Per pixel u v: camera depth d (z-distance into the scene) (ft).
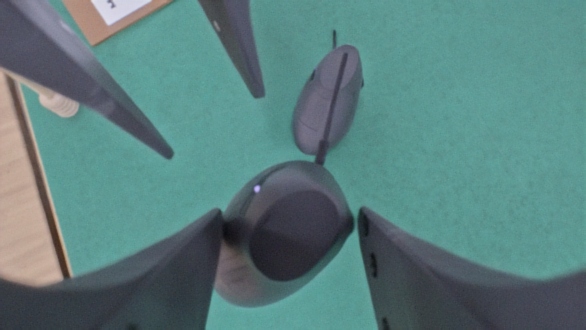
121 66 1.138
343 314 0.970
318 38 1.163
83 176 1.056
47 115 1.100
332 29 1.171
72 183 1.051
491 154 1.075
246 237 0.422
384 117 1.101
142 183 1.052
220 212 0.475
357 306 0.975
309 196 0.383
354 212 1.034
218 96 1.115
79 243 1.012
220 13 0.386
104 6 1.175
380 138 1.085
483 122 1.098
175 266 0.305
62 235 1.017
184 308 0.333
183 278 0.327
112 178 1.055
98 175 1.057
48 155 1.070
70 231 1.019
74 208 1.034
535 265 1.001
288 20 1.178
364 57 1.148
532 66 1.142
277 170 0.459
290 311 0.972
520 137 1.087
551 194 1.047
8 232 1.183
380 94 1.118
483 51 1.154
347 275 0.994
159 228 1.022
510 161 1.070
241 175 1.058
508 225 1.026
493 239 1.017
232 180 1.054
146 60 1.143
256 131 1.089
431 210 1.036
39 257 1.165
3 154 1.244
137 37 1.162
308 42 1.160
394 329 0.346
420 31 1.170
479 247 1.012
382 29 1.171
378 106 1.109
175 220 1.027
